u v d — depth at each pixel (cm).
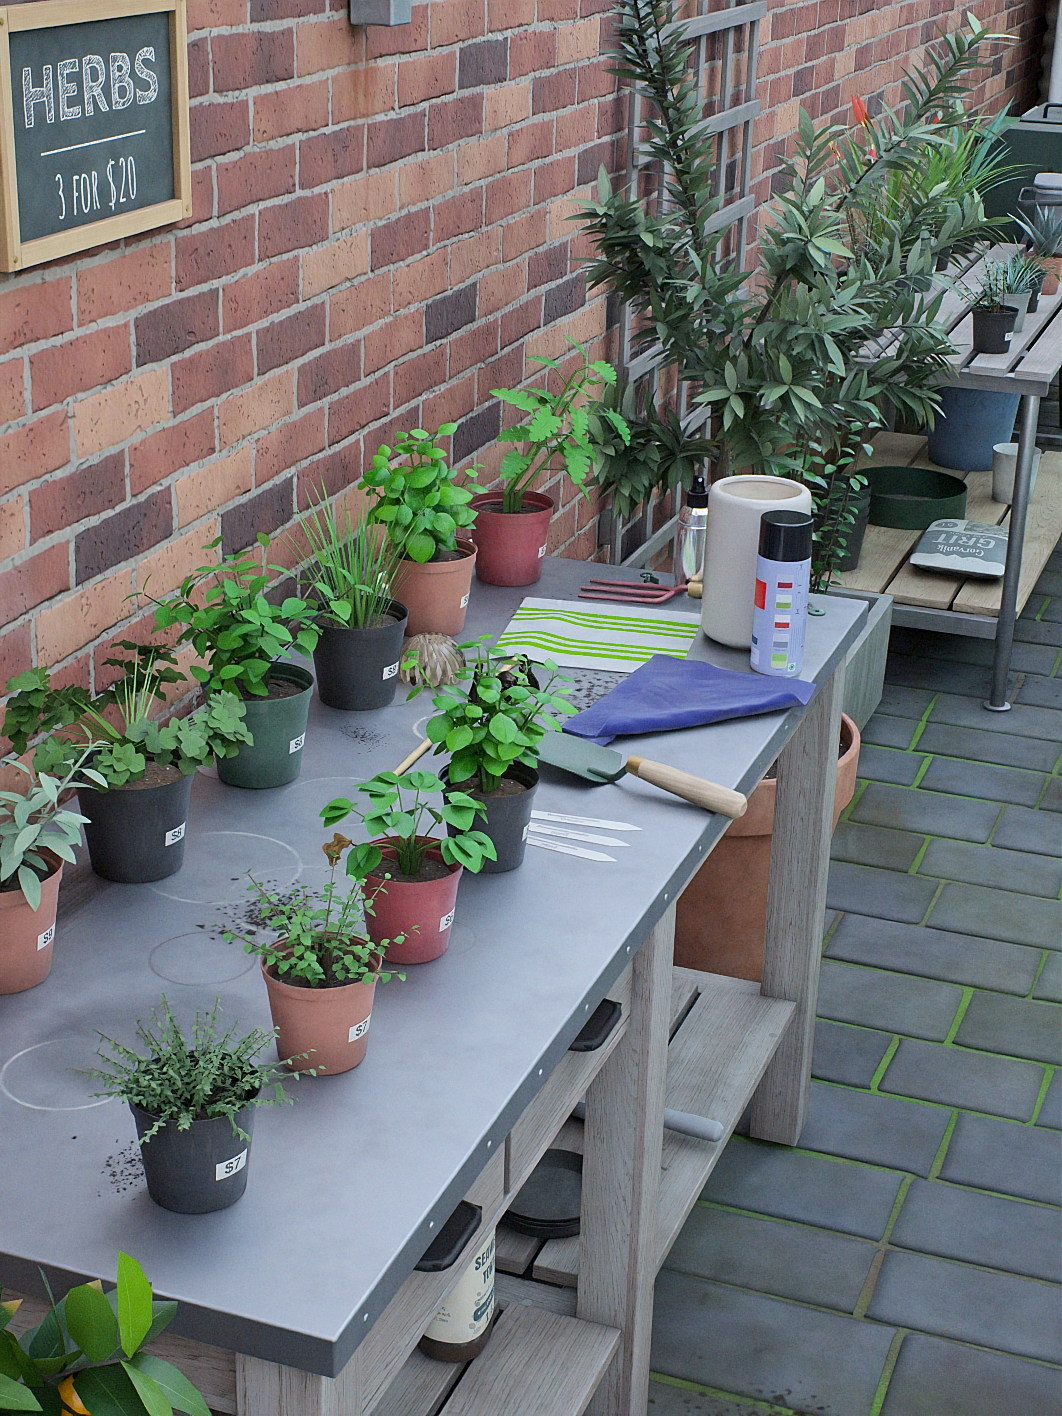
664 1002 235.8
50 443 226.0
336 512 295.1
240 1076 165.4
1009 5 749.7
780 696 261.8
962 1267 299.5
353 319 290.7
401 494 273.3
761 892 355.4
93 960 202.2
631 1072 235.0
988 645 526.9
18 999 195.2
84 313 228.3
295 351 276.0
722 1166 320.0
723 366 319.9
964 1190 316.8
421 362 314.6
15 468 220.6
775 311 313.4
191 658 262.5
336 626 258.7
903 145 616.1
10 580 222.9
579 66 357.5
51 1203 167.1
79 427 230.8
